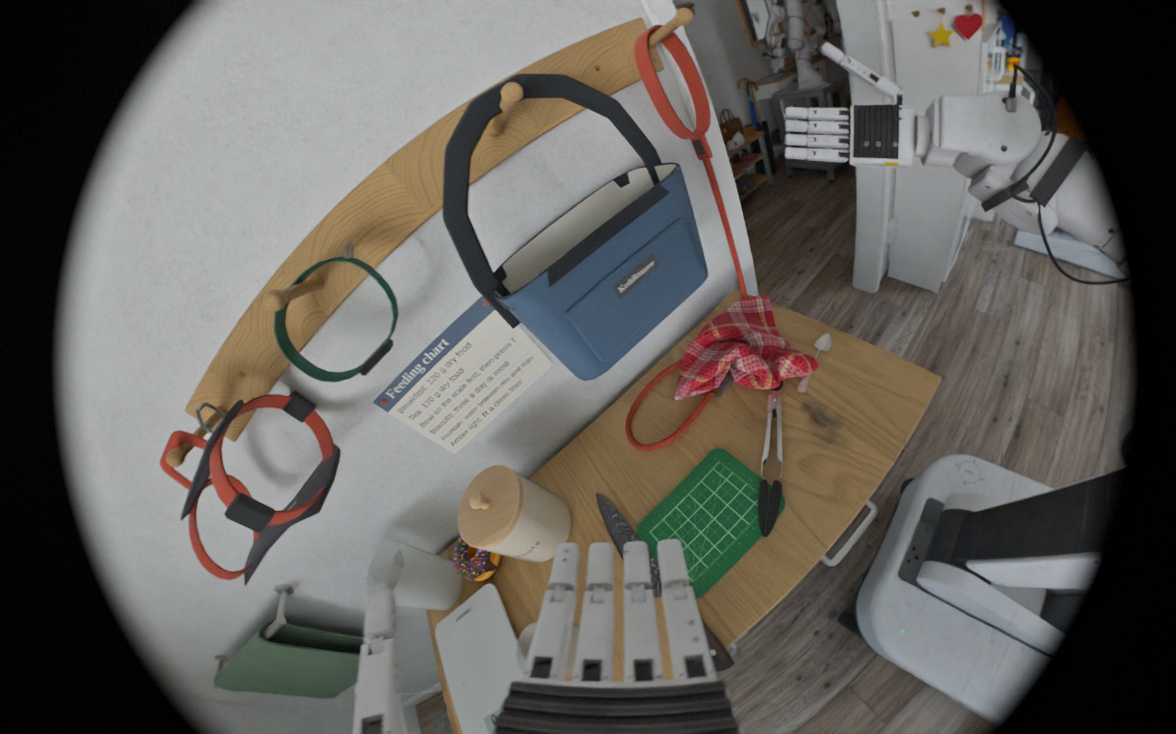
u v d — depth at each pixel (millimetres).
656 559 364
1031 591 261
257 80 155
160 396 205
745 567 309
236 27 117
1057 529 153
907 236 996
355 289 306
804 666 598
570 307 294
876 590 437
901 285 1145
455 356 407
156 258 162
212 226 190
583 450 543
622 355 364
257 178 199
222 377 239
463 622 402
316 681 442
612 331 327
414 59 223
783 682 596
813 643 628
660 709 63
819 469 332
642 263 306
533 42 266
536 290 270
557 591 134
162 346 193
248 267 229
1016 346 689
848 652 561
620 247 292
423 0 192
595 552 156
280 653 352
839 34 2026
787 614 719
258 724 434
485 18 230
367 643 93
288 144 202
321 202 247
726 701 62
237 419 264
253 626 389
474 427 474
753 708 583
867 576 530
